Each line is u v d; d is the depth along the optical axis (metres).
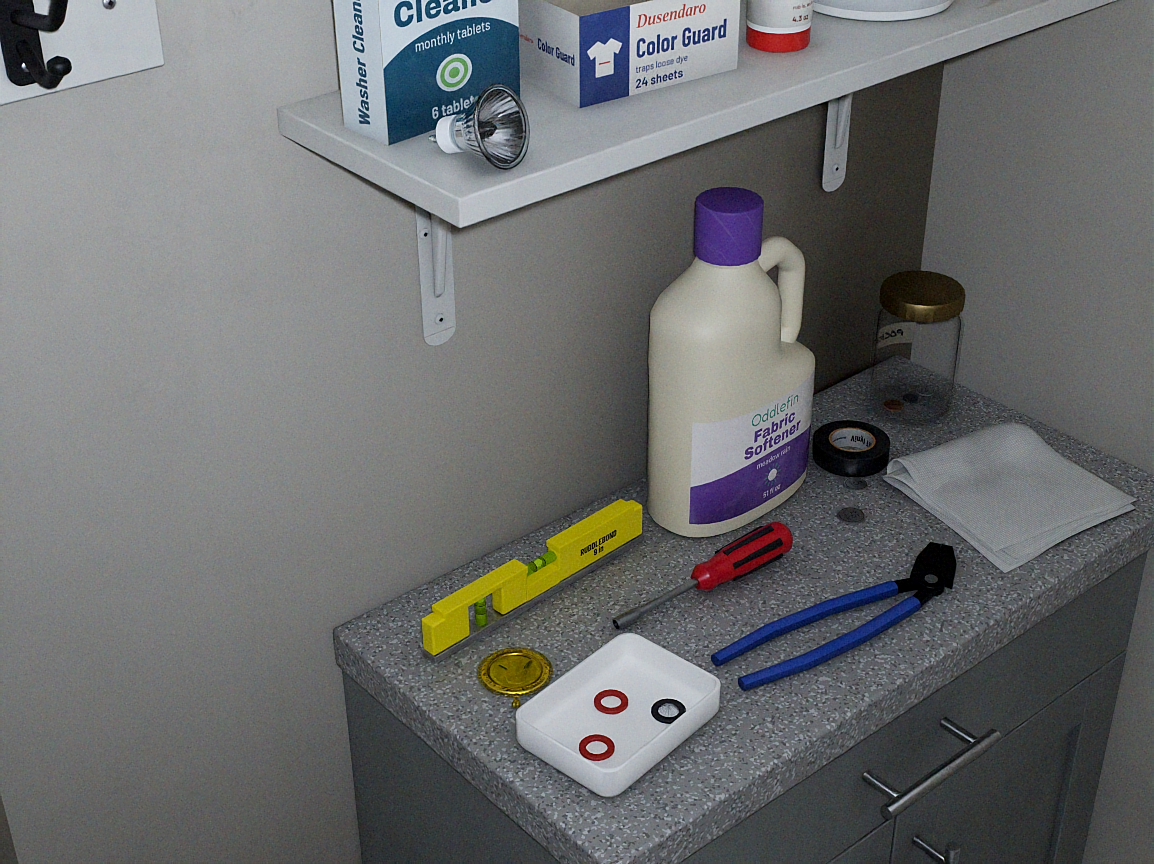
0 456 1.050
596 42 1.048
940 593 1.322
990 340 1.607
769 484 1.404
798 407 1.393
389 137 1.009
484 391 1.311
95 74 0.962
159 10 0.999
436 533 1.340
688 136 1.045
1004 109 1.499
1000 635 1.313
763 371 1.339
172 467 1.141
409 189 0.979
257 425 1.175
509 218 1.254
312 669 1.310
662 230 1.372
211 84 1.042
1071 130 1.452
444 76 1.022
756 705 1.214
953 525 1.406
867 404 1.581
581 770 1.133
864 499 1.443
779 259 1.354
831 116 1.447
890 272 1.613
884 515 1.422
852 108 1.472
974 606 1.312
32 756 1.163
